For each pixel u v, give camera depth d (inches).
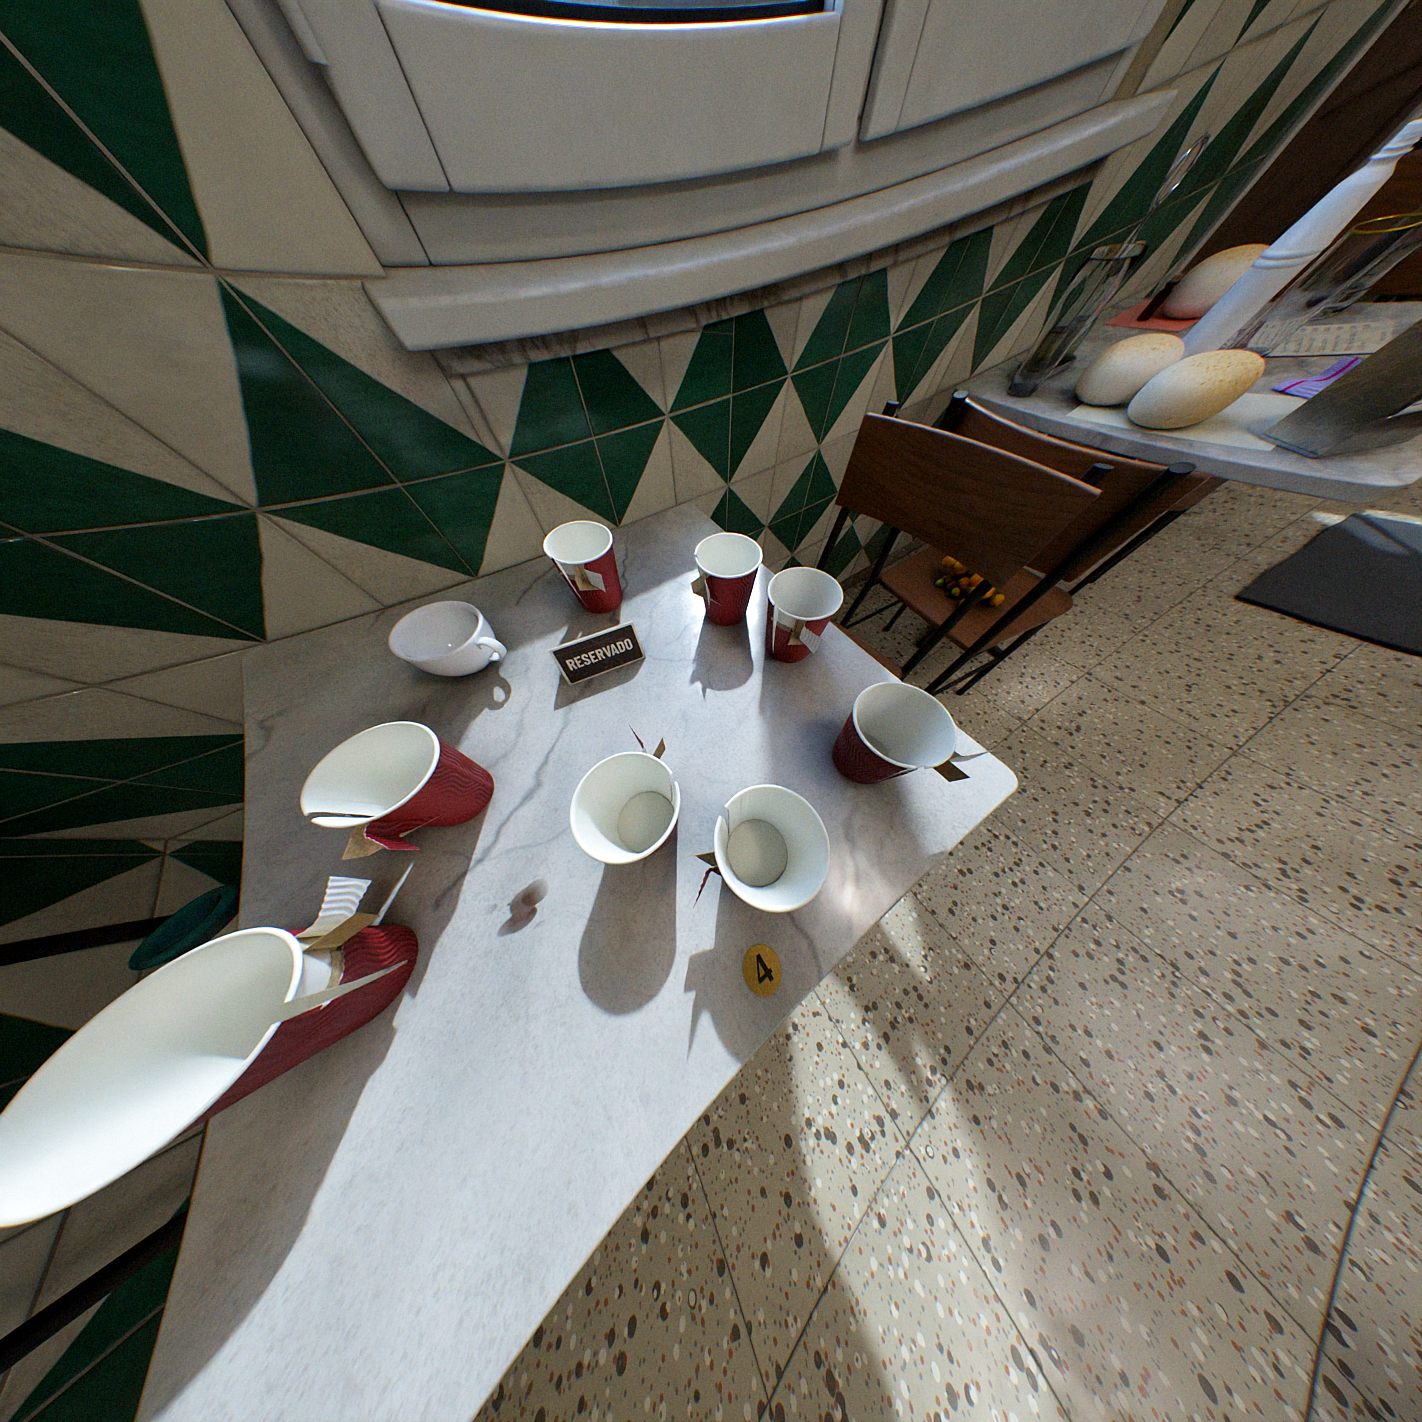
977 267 30.51
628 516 26.89
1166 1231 28.04
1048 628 56.37
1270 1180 29.48
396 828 10.61
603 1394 24.88
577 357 19.08
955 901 36.83
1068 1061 31.41
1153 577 61.56
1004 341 38.89
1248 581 60.24
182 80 12.11
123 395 14.33
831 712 15.66
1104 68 28.22
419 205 15.16
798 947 11.15
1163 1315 26.69
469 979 10.89
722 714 15.64
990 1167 28.61
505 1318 8.36
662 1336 25.51
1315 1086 31.86
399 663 17.22
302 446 16.53
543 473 21.73
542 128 15.16
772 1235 26.96
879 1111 29.59
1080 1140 29.50
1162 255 45.50
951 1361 25.41
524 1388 25.08
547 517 23.63
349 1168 9.35
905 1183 28.07
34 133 11.90
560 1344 25.54
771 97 18.18
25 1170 7.36
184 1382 8.45
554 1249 8.65
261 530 17.70
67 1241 19.09
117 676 19.33
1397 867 39.73
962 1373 25.29
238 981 9.43
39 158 12.05
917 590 36.14
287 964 10.11
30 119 11.81
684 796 13.68
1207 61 31.64
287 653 17.49
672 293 17.92
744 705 15.88
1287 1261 28.06
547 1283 8.49
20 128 11.83
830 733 15.10
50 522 15.55
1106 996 33.54
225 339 14.33
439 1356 8.25
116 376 14.08
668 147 17.11
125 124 12.14
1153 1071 31.48
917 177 24.78
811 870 9.69
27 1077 19.82
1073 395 31.00
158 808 24.94
